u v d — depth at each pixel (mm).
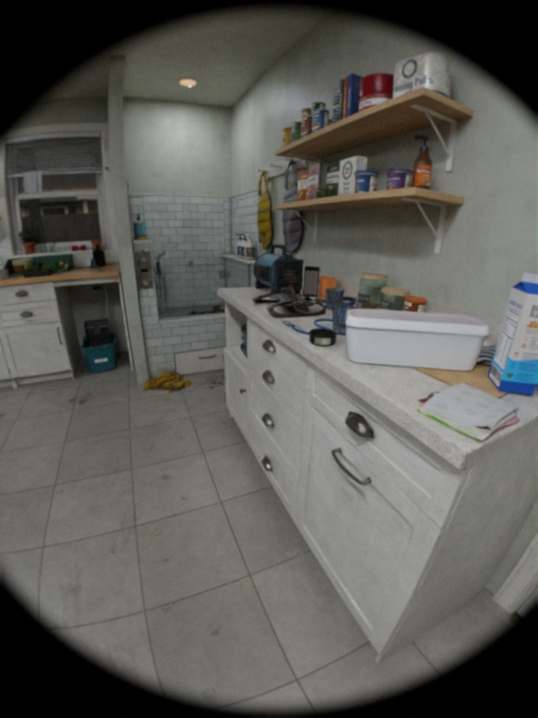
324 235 1771
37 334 2355
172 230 3043
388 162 1254
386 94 1000
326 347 923
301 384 1034
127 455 1756
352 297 1559
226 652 878
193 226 3113
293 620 985
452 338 736
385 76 974
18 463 1609
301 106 1764
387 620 748
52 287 2283
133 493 1497
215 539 1285
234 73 2124
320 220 1785
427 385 704
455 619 955
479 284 990
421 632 896
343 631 948
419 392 671
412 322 739
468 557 742
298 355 1025
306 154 1606
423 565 617
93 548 1191
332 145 1407
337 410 870
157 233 2994
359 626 963
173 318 2595
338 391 839
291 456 1217
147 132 2634
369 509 790
